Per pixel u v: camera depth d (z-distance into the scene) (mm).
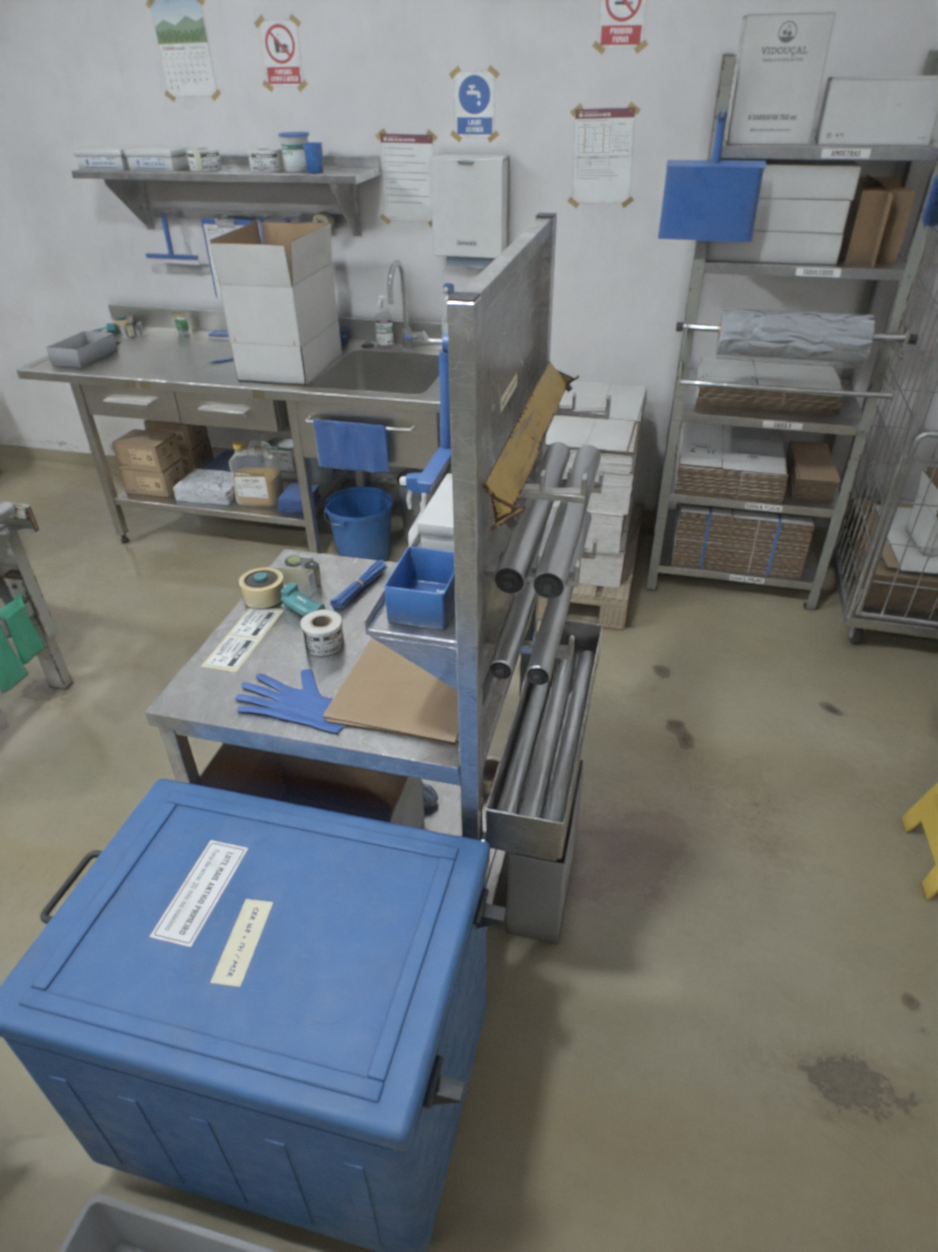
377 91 2923
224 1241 1352
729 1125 1640
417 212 3129
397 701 1513
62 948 1263
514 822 1437
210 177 2988
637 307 3132
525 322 1352
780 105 2280
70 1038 1153
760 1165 1581
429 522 1403
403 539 3634
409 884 1357
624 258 3042
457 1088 1147
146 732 2620
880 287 2887
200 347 3415
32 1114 1676
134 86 3121
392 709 1495
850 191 2343
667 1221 1507
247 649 1666
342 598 1779
